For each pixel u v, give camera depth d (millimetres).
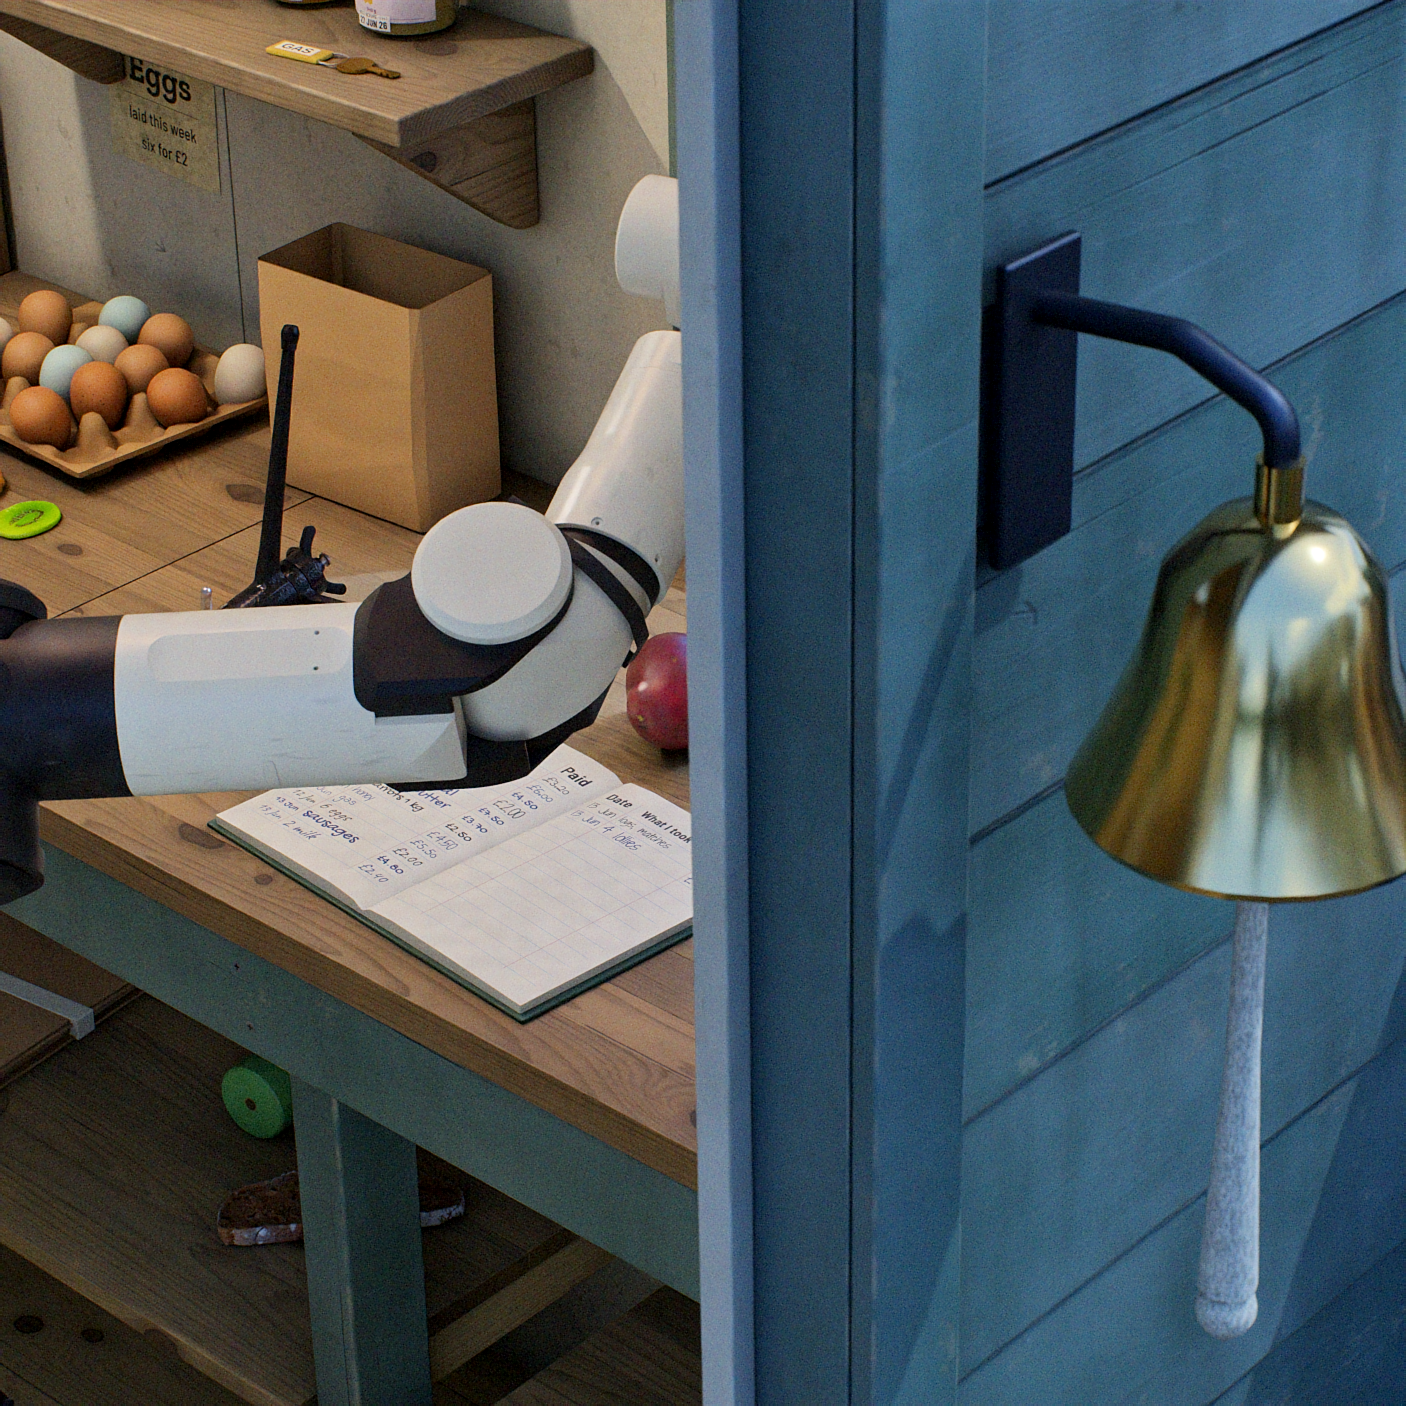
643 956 2288
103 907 2463
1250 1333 1619
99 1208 2808
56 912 2506
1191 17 1257
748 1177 1358
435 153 2641
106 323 3012
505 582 1829
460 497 2796
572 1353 2655
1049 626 1317
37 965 3059
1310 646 1177
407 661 1821
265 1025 2384
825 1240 1346
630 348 2735
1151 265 1290
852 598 1211
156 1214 2801
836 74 1127
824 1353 1372
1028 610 1304
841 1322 1358
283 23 2683
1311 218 1358
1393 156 1388
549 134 2707
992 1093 1388
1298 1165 1605
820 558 1212
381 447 2768
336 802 2435
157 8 2715
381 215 2869
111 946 2475
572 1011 2244
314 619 1850
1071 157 1236
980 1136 1398
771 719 1259
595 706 1918
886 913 1264
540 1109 2215
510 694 1866
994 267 1222
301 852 2381
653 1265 2198
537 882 2346
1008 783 1327
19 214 3193
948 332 1182
